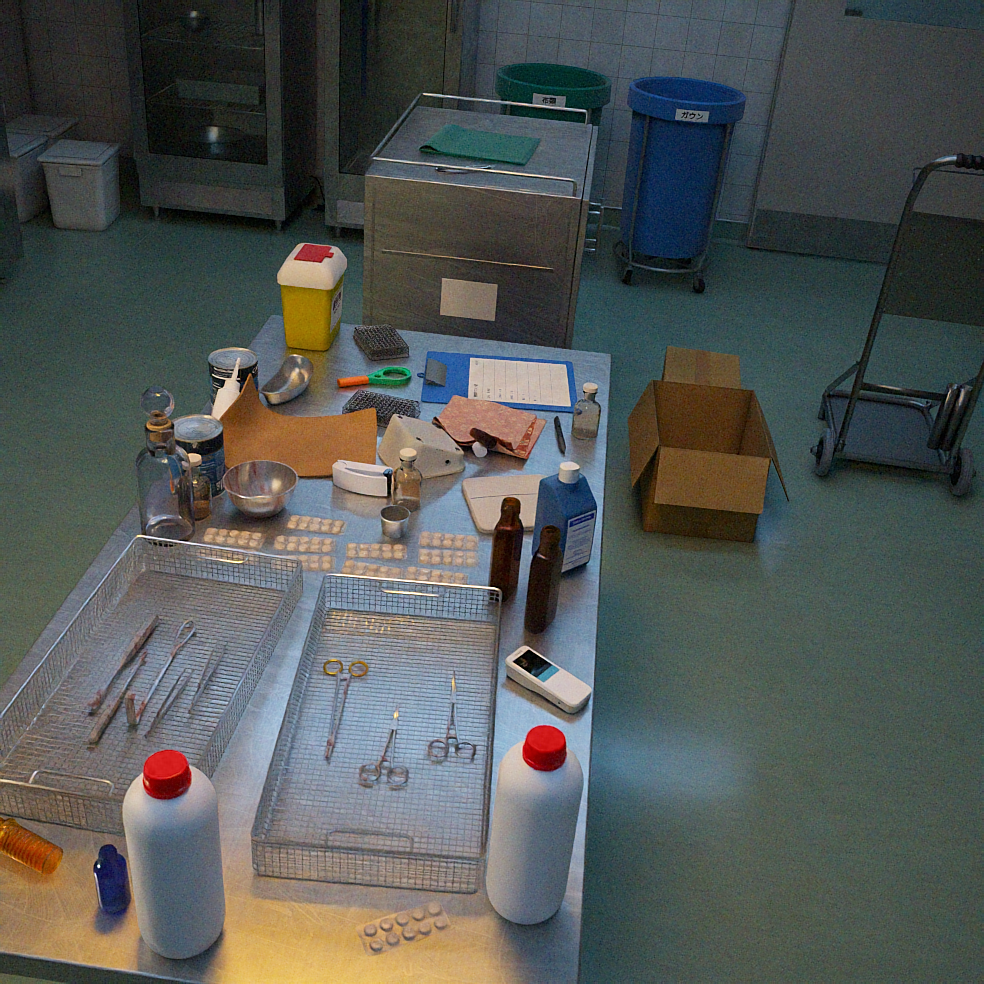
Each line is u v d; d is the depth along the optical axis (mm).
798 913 2257
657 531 3406
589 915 2215
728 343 4678
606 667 2860
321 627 1566
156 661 1484
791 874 2340
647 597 3127
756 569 3285
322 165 5809
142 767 1324
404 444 1918
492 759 1299
